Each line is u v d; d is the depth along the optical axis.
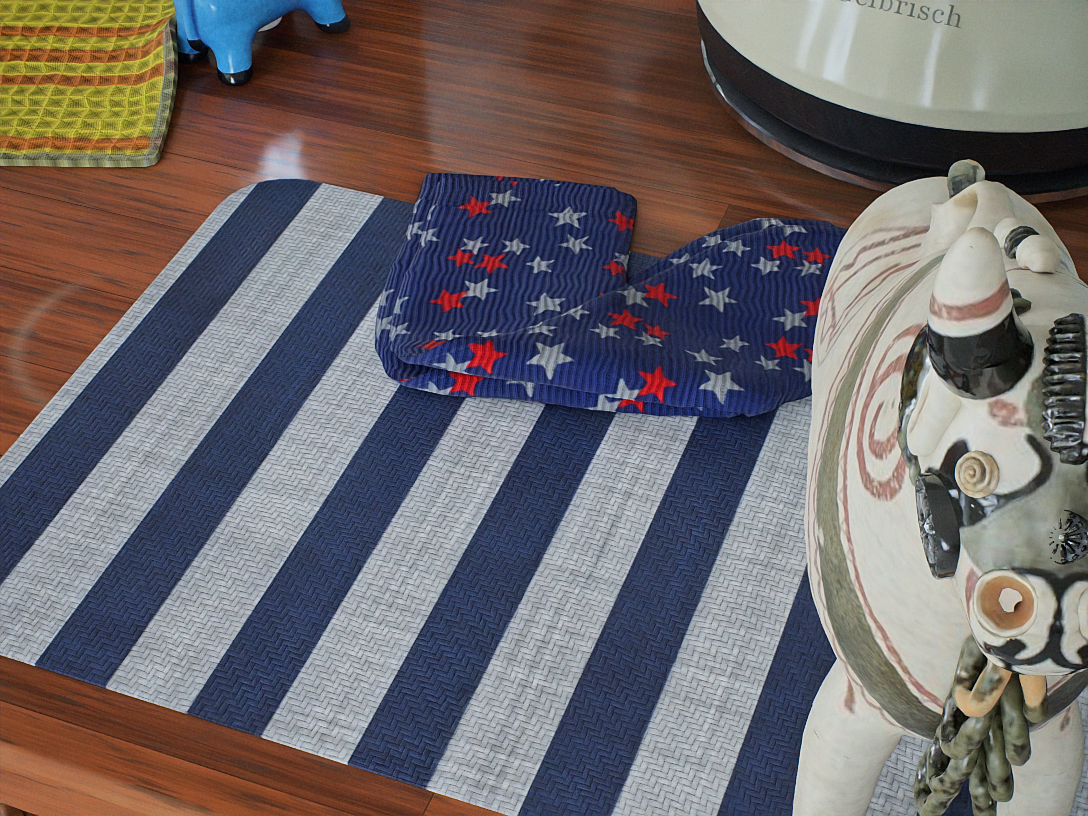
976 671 0.343
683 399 0.547
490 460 0.546
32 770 0.467
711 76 0.687
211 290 0.609
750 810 0.451
